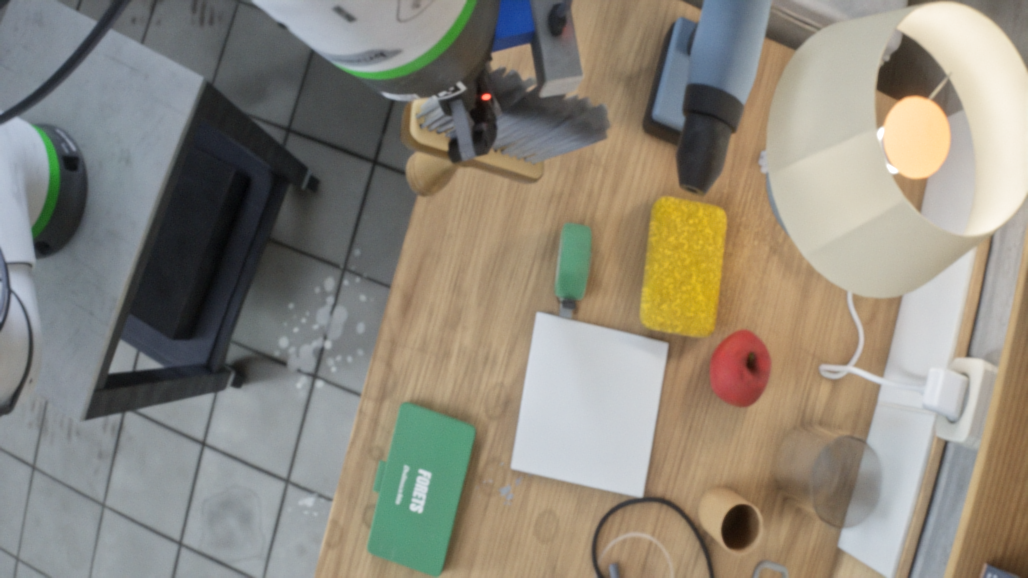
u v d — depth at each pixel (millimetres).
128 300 1118
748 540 885
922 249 660
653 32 971
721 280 964
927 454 810
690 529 958
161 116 1088
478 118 618
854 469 959
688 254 920
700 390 961
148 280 1526
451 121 711
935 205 925
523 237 966
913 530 803
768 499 958
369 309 1844
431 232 966
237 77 1857
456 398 962
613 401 954
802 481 959
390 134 1853
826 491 958
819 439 960
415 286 965
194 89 1089
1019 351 543
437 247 966
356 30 379
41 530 1833
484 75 579
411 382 962
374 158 1852
